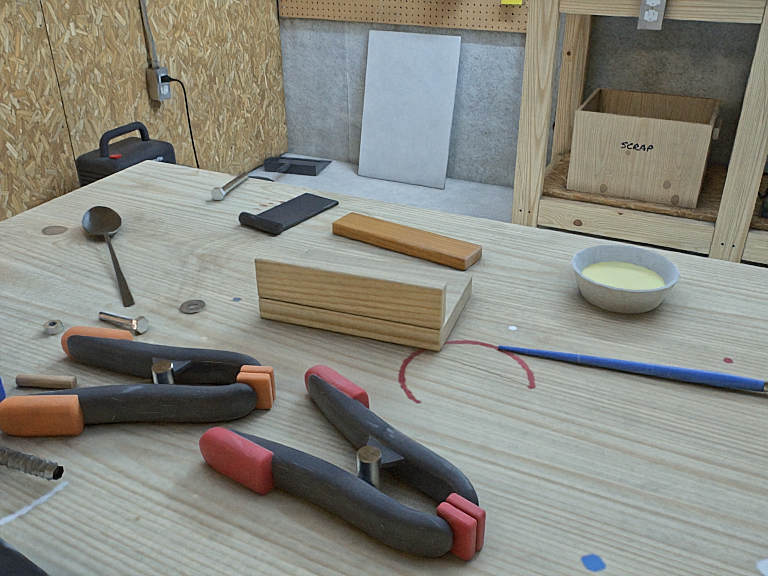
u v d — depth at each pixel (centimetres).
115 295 57.2
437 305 48.0
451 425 42.9
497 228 68.1
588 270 57.7
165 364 44.5
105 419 42.7
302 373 47.7
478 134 297.5
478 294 56.9
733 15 189.9
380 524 34.2
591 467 39.6
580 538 35.3
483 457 40.4
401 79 296.6
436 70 289.4
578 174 234.8
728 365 48.1
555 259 62.2
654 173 224.1
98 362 47.8
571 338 51.1
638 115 250.2
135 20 242.5
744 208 209.3
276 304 52.7
